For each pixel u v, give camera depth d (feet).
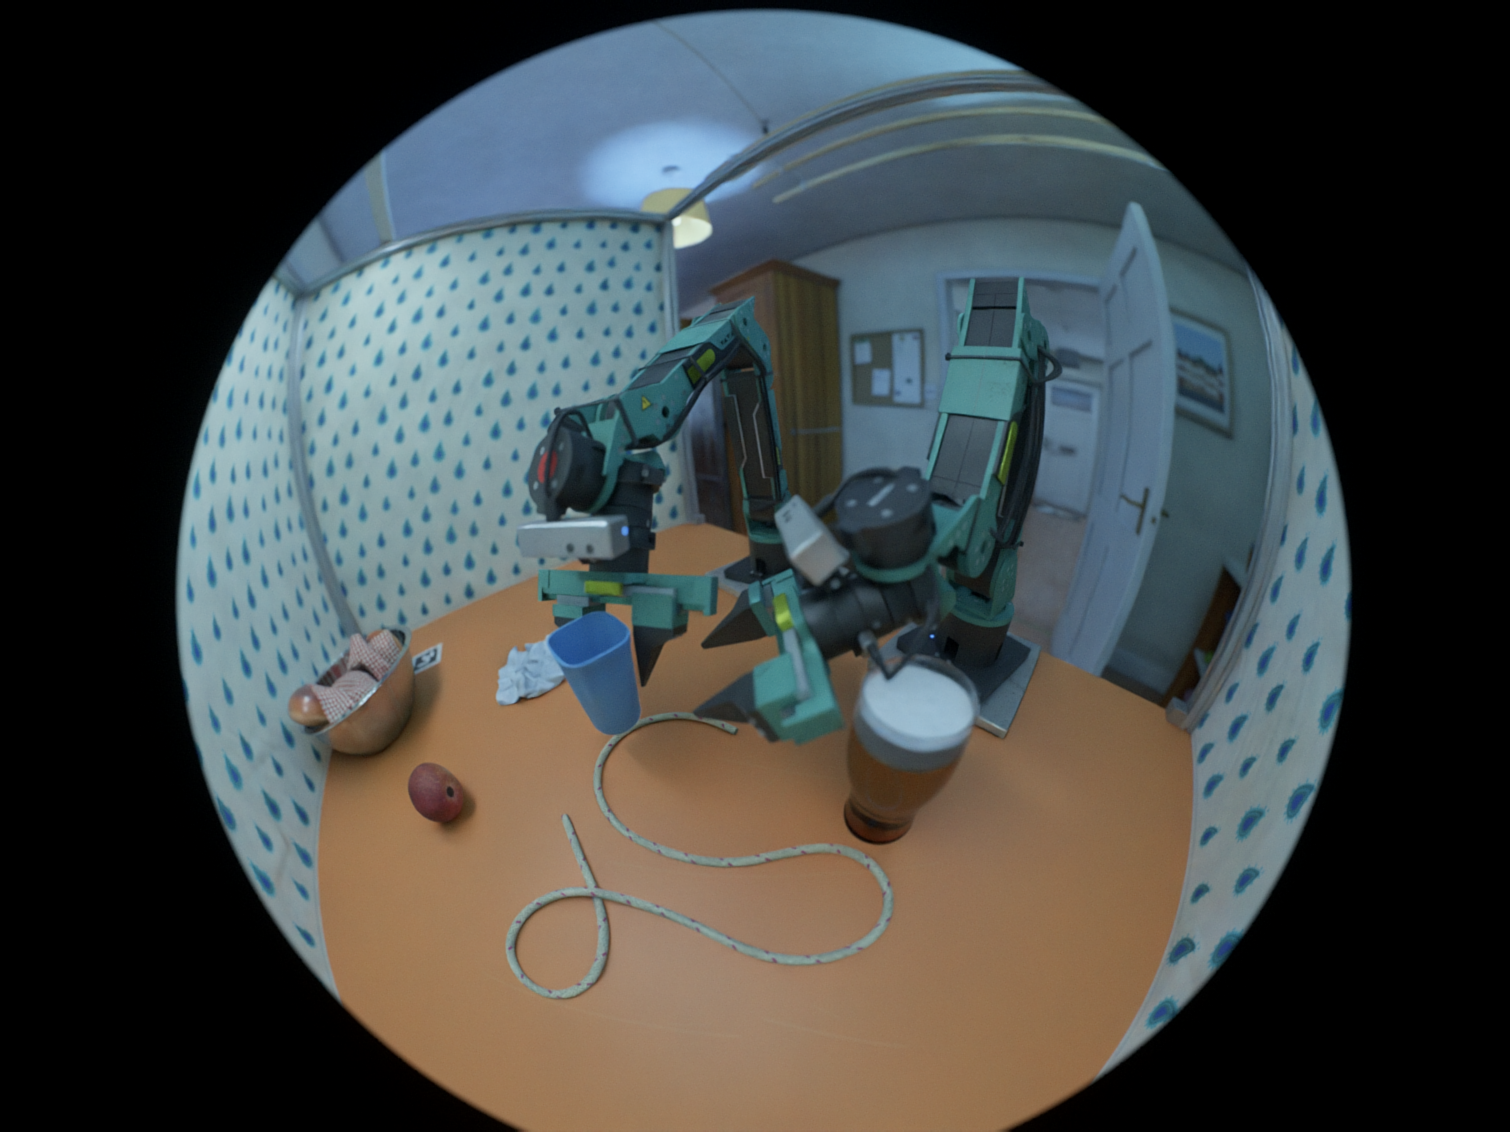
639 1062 0.254
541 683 1.395
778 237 5.079
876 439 7.162
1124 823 0.590
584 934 0.566
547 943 0.513
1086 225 1.647
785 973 0.514
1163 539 3.240
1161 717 0.864
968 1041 0.234
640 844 0.824
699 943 0.588
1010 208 2.346
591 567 0.944
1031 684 1.253
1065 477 13.290
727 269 6.776
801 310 5.734
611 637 1.000
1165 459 1.589
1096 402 10.263
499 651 1.696
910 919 0.598
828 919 0.637
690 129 1.520
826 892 0.706
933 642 1.433
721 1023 0.390
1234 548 1.996
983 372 0.747
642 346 2.486
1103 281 1.995
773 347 5.836
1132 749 0.811
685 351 1.036
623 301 2.183
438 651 1.691
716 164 2.405
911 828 0.837
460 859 0.660
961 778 0.952
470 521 2.092
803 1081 0.230
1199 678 2.535
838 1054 0.294
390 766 0.890
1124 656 4.274
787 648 0.793
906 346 5.608
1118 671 4.412
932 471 0.900
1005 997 0.311
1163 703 3.173
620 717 0.937
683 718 1.277
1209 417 1.750
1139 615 3.925
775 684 0.707
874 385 6.565
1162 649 3.594
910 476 0.693
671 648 1.687
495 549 2.306
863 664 1.503
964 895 0.618
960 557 0.819
